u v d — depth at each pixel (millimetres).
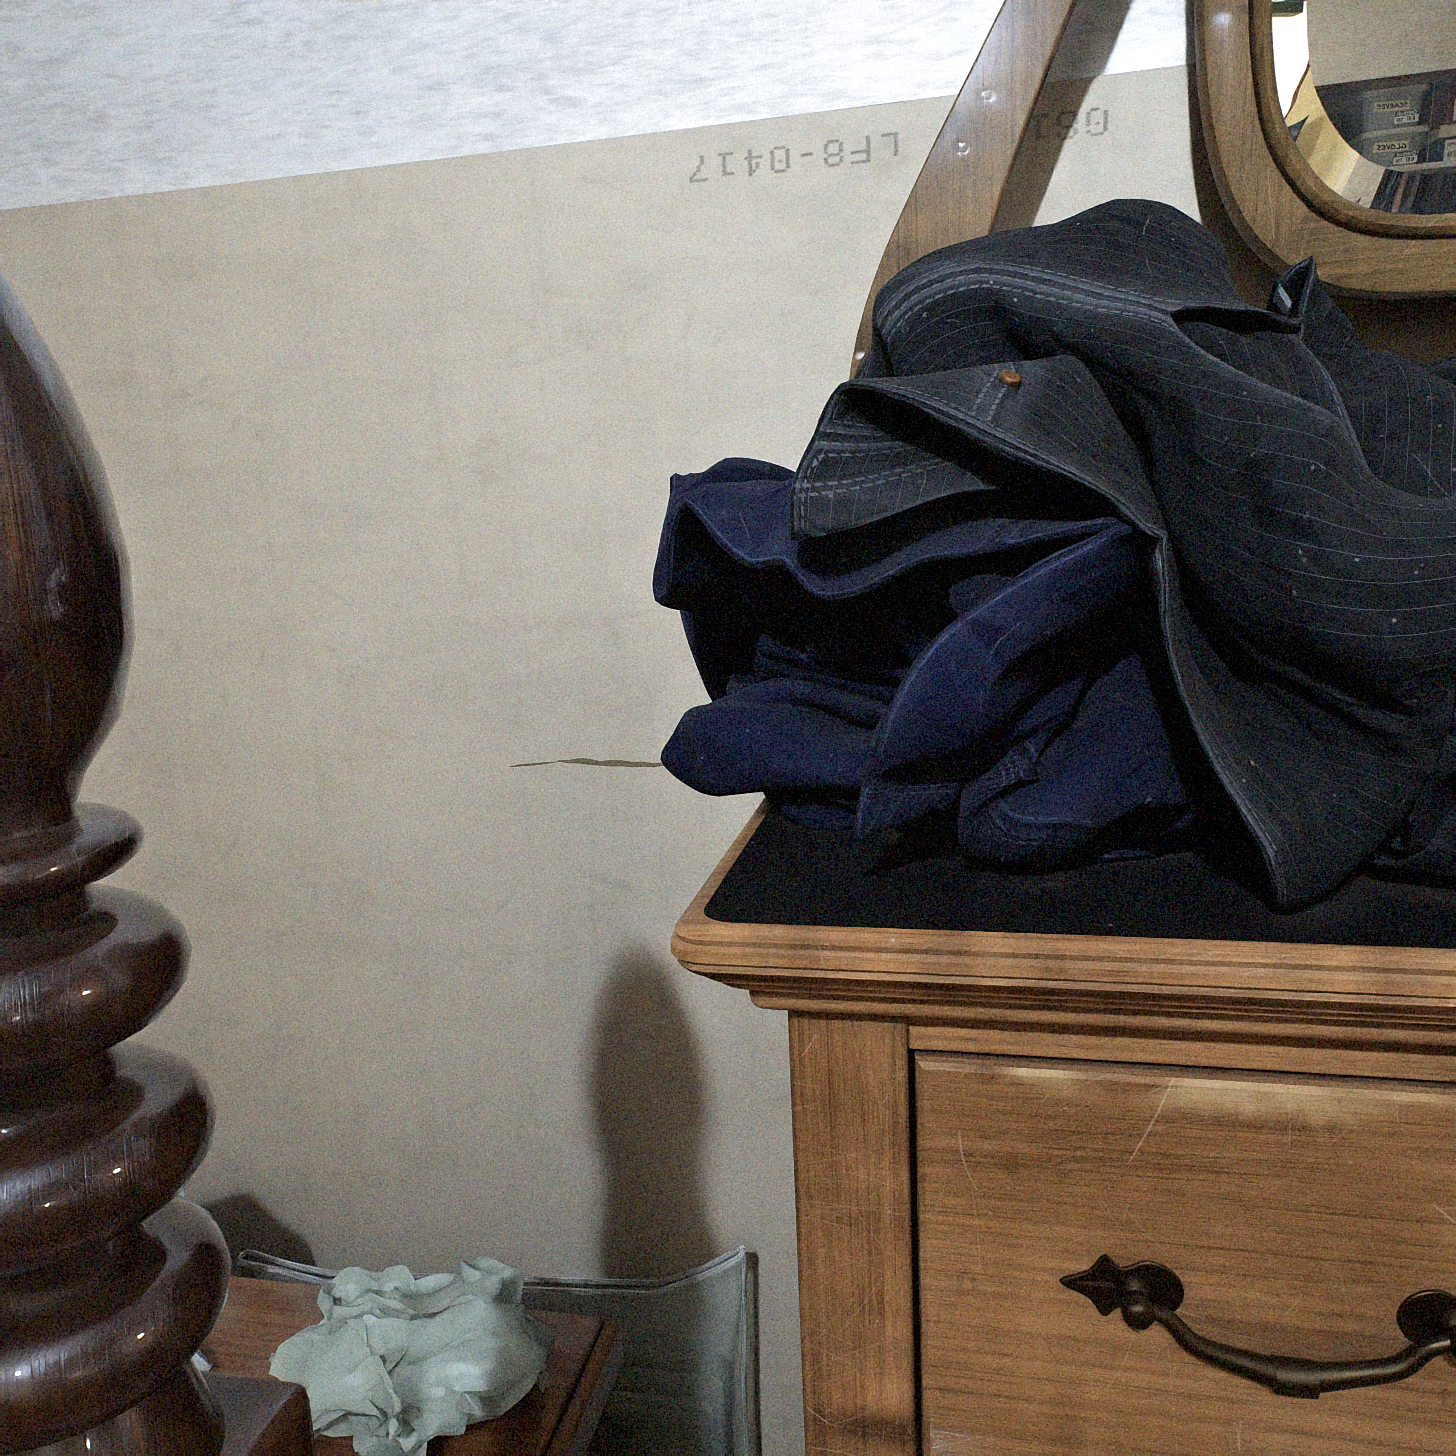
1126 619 559
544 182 775
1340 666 338
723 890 387
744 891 385
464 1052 913
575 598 824
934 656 331
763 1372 907
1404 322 681
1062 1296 379
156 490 881
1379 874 372
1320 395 408
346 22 795
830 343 753
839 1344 402
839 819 448
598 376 791
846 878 393
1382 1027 330
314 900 918
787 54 738
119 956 232
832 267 745
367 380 828
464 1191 937
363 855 900
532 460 812
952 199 638
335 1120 952
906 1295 393
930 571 394
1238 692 376
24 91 857
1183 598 390
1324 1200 354
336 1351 652
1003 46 618
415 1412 625
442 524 836
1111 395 397
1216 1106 355
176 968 245
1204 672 376
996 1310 385
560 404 800
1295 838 331
